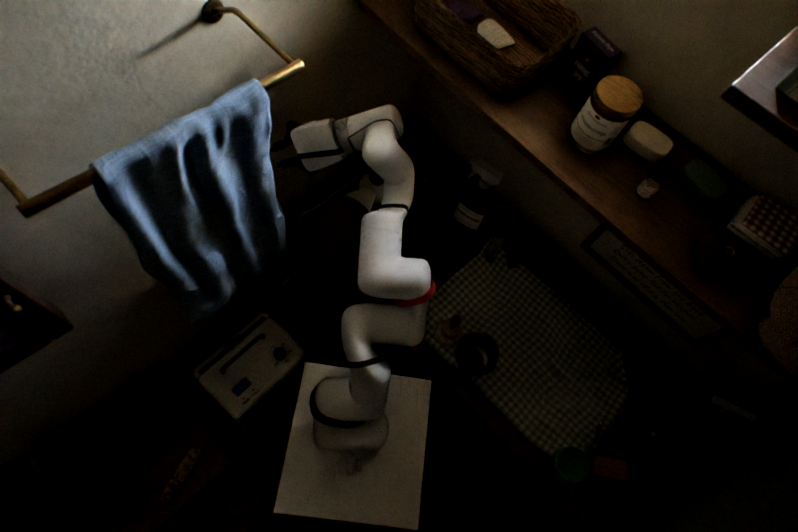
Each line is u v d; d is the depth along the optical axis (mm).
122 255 1191
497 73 987
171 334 1652
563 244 1537
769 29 854
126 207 718
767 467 1127
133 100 907
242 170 864
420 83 1578
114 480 1541
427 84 1556
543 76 1075
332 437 1150
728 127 985
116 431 1644
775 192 997
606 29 1042
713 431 1431
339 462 1417
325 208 1586
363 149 1041
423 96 1606
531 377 1449
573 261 1551
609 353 1512
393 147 1027
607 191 973
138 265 1261
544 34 1081
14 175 859
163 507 1576
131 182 709
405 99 1618
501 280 1564
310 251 1878
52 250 1033
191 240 890
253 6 943
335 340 2319
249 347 1729
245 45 994
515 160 1469
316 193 1604
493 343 1405
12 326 1021
